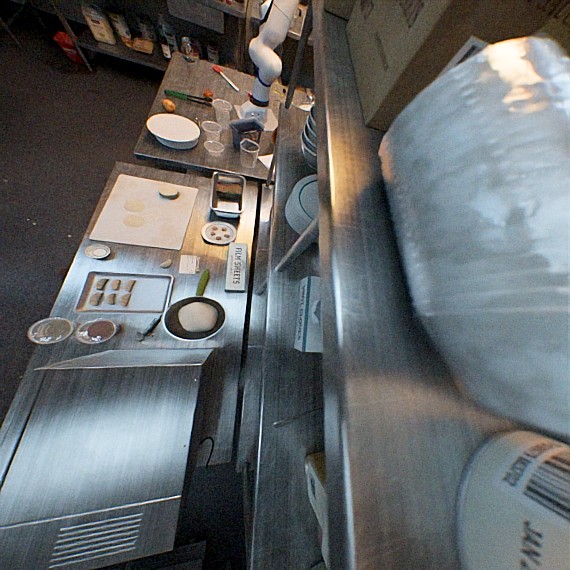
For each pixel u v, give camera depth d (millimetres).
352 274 164
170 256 910
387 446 128
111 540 402
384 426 131
